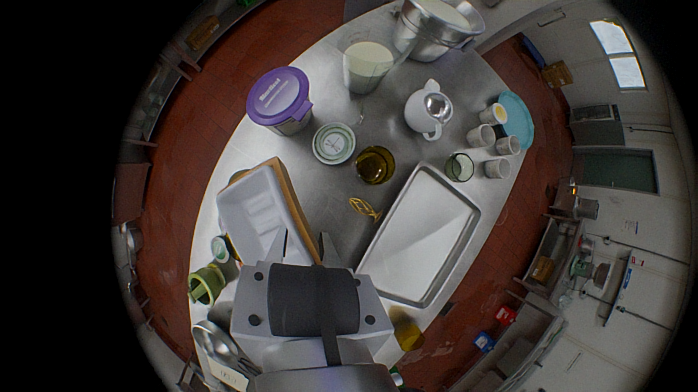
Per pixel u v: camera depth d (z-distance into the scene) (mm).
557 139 2193
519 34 1597
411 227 460
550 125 2067
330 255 147
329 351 56
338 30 291
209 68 449
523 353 1299
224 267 288
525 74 1739
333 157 359
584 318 1202
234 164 276
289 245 166
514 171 581
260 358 54
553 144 2134
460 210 508
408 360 1677
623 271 966
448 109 323
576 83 1649
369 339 82
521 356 1291
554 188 2228
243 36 504
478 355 2134
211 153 730
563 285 1522
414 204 453
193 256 236
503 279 2002
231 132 781
